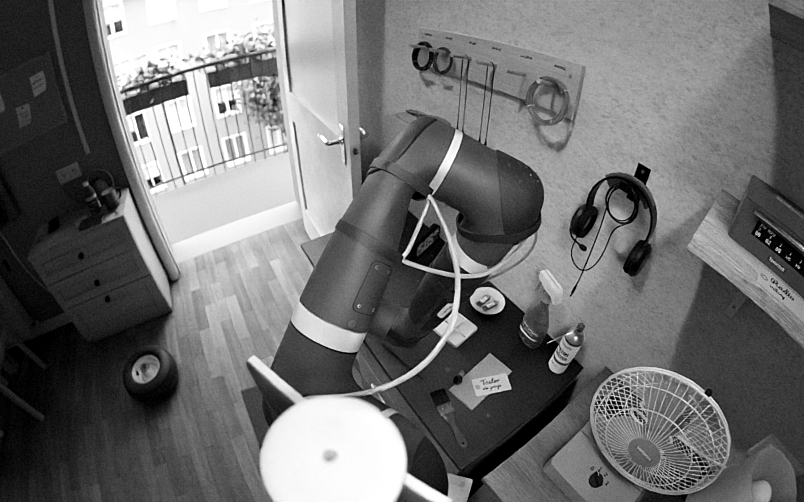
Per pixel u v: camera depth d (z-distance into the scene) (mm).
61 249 1255
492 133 886
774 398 349
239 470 1214
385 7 1056
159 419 1344
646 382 659
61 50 1022
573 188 723
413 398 801
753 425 391
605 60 535
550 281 790
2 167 1064
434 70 985
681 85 422
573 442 566
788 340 326
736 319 432
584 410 665
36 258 1176
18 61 886
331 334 439
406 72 1106
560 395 914
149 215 1781
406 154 446
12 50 832
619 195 622
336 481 154
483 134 917
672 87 439
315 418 183
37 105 1068
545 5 589
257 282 2101
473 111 916
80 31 1040
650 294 612
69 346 1580
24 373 1344
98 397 1364
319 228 2099
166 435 1286
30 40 878
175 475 1143
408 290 1080
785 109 265
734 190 395
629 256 565
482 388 813
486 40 754
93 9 1018
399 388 823
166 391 1412
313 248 1233
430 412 771
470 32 803
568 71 605
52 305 1600
